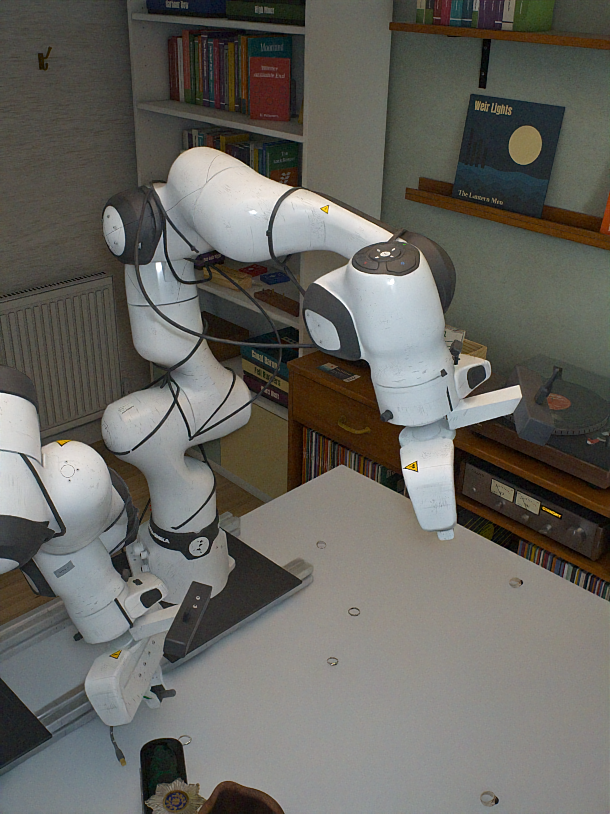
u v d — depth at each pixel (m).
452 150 2.611
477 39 2.432
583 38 2.005
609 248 2.255
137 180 3.391
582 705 1.353
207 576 1.482
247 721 1.310
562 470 2.172
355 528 1.773
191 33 2.985
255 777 1.218
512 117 2.415
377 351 0.865
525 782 1.220
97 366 3.460
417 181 2.744
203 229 1.071
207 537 1.450
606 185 2.286
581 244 2.393
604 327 2.420
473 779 1.223
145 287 1.270
